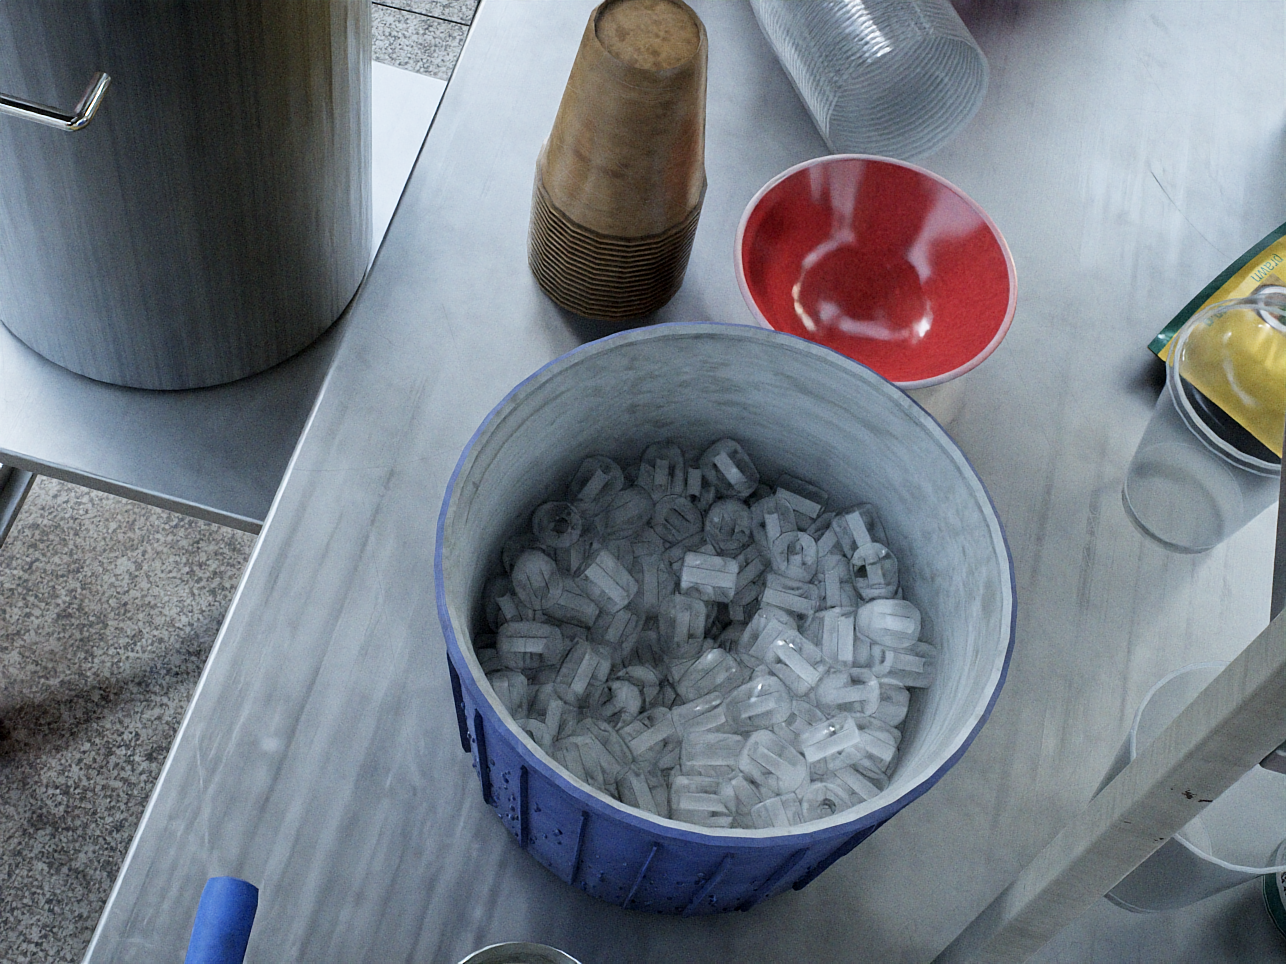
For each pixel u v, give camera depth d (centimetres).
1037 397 99.2
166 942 78.7
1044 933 70.4
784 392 81.1
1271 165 110.1
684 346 79.2
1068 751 88.9
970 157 107.2
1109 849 62.1
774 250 96.7
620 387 80.0
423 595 88.5
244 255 109.3
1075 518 95.7
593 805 67.5
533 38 107.3
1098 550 94.9
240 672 85.3
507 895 81.7
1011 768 88.0
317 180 108.9
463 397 94.4
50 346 117.2
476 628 81.8
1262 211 108.1
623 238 92.0
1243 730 52.6
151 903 79.5
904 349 97.4
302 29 97.2
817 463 83.9
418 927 80.5
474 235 99.7
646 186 89.3
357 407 93.3
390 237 98.8
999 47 112.0
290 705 84.8
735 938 82.1
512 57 106.4
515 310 97.5
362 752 84.2
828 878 84.1
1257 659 51.1
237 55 94.9
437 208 100.2
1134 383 100.5
